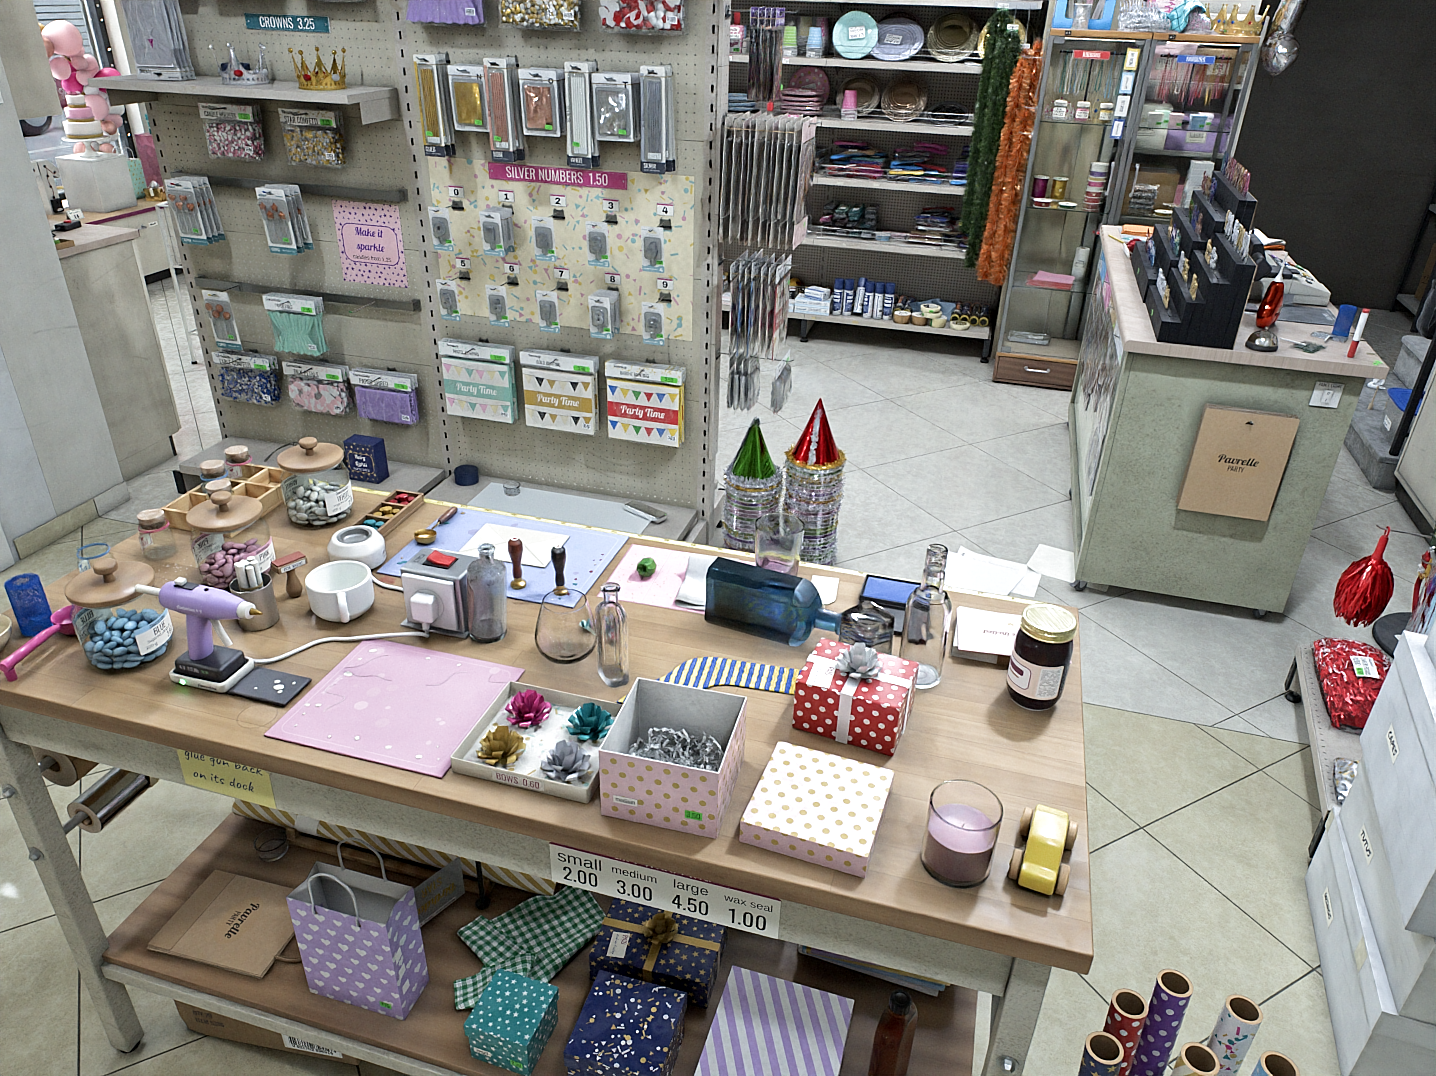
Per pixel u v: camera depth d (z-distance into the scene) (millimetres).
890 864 1146
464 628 1516
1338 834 2145
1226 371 2909
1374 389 4799
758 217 2986
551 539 1771
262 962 1736
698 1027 1661
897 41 5028
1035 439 4528
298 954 1764
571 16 2761
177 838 2331
